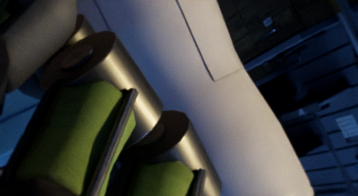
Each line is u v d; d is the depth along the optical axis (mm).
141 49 402
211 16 414
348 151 4316
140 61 404
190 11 405
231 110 403
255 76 4473
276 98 4515
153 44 401
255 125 406
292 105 4532
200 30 406
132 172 154
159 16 400
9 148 259
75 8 144
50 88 143
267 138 407
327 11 3361
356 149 4222
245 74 424
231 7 3855
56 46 142
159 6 400
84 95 141
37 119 136
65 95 141
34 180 122
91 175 129
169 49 401
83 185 126
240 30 3883
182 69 402
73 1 143
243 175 397
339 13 3169
